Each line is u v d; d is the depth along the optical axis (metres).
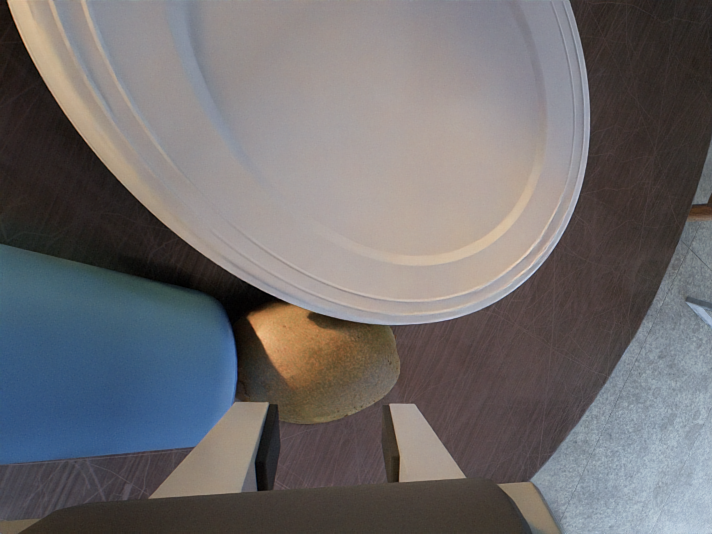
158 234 0.160
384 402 0.229
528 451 0.302
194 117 0.119
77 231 0.149
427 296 0.173
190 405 0.141
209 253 0.138
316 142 0.137
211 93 0.121
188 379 0.139
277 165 0.133
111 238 0.153
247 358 0.158
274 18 0.124
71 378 0.122
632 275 0.309
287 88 0.129
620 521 2.111
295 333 0.162
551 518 0.078
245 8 0.120
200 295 0.149
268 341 0.159
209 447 0.107
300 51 0.129
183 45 0.115
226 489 0.094
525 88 0.171
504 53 0.162
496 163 0.173
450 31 0.150
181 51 0.115
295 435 0.208
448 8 0.147
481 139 0.167
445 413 0.254
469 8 0.151
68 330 0.120
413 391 0.237
